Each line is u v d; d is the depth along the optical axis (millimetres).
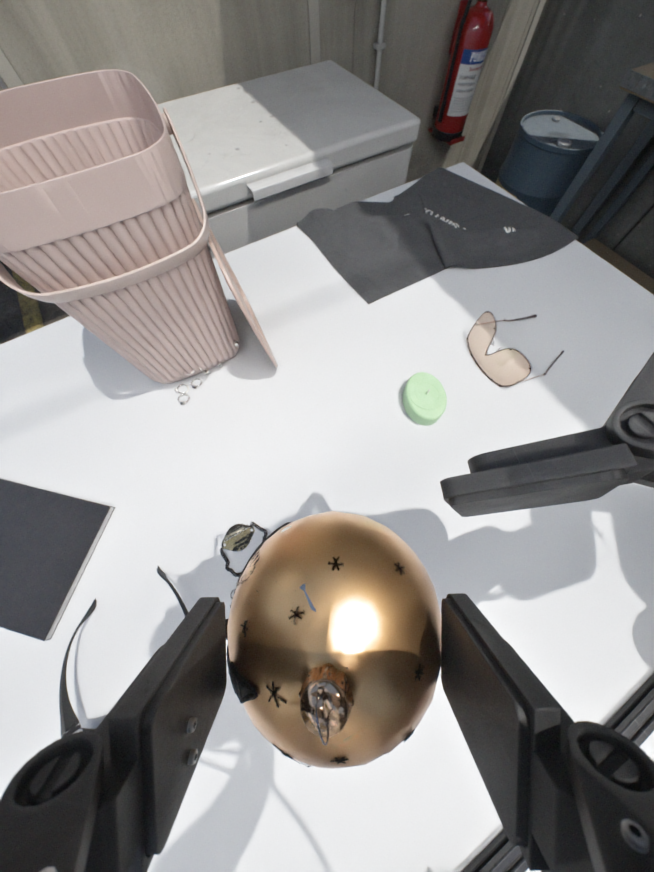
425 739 321
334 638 77
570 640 356
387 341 538
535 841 52
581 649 353
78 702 335
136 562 394
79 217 246
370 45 1094
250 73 990
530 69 1496
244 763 314
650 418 62
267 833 293
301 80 922
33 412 485
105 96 317
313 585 84
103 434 468
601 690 337
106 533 409
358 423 473
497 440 461
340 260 620
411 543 402
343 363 519
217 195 714
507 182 1468
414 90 1297
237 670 86
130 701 54
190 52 886
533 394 493
